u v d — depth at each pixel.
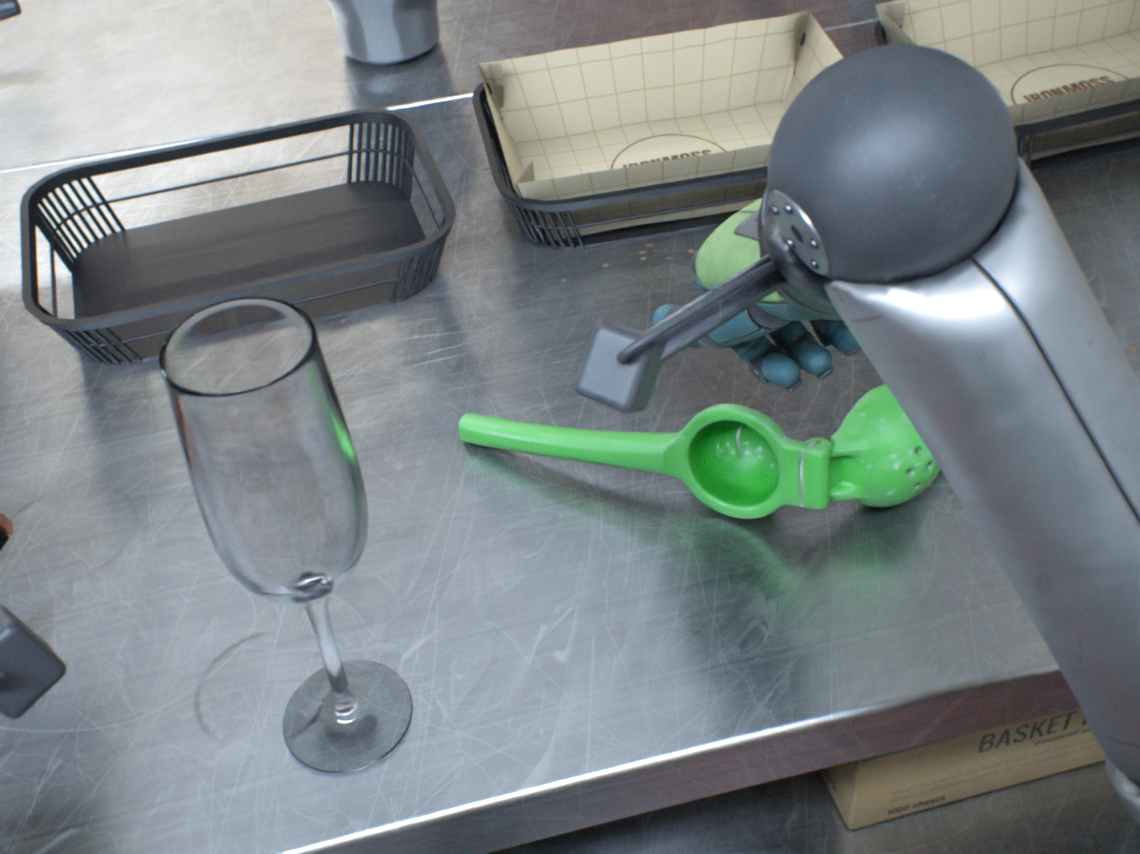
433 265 0.793
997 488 0.403
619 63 0.902
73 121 0.984
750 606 0.605
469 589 0.623
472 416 0.690
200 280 0.819
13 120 0.990
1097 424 0.389
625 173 0.783
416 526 0.656
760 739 0.555
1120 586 0.402
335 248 0.836
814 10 1.040
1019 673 0.570
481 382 0.735
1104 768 0.945
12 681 0.397
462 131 0.941
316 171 0.913
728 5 1.057
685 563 0.626
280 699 0.584
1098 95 0.814
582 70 0.900
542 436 0.664
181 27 1.090
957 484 0.418
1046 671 0.571
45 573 0.650
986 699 0.575
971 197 0.369
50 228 0.832
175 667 0.602
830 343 0.592
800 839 0.917
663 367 0.734
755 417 0.611
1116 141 0.863
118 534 0.666
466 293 0.798
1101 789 0.934
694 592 0.613
